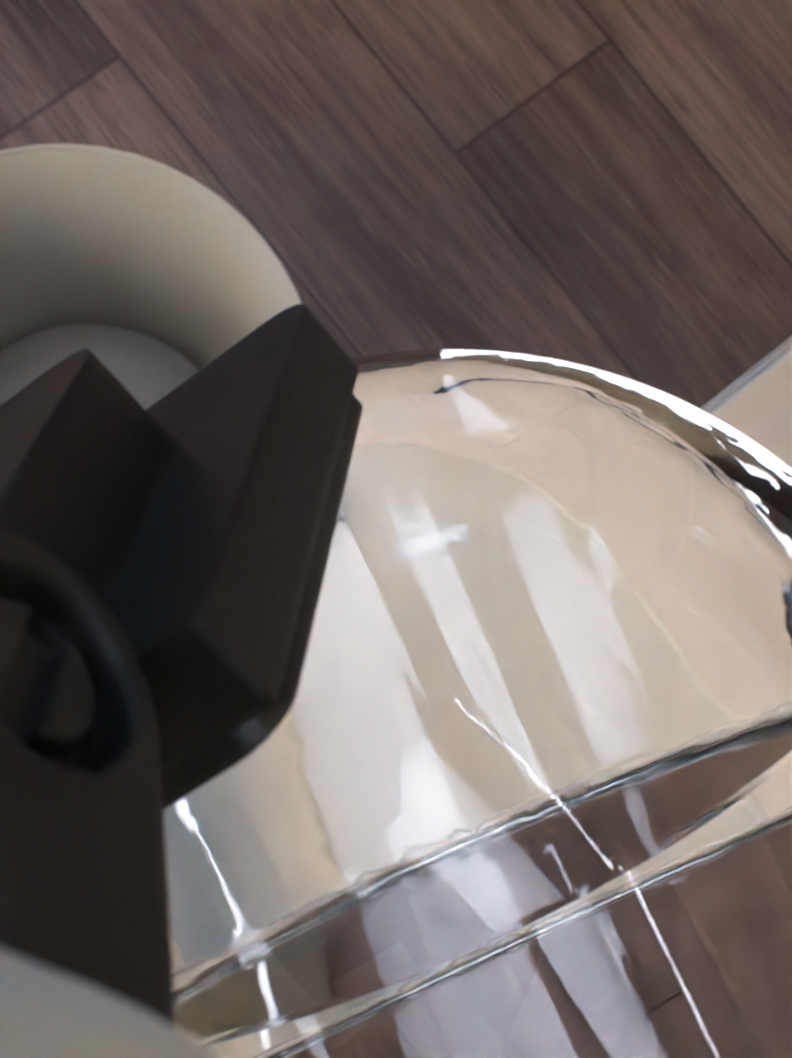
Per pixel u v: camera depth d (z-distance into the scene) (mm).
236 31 1249
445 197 1256
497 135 1268
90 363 93
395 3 1269
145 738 66
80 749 66
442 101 1265
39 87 1223
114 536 84
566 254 1265
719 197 1287
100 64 1231
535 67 1278
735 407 478
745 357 1275
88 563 81
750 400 479
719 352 1273
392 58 1263
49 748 63
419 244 1249
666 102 1290
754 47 1306
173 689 71
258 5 1253
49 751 63
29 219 1002
